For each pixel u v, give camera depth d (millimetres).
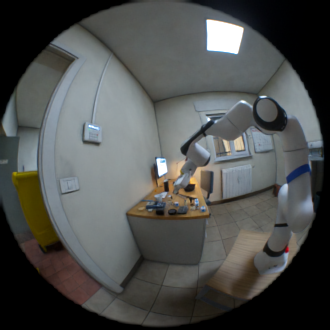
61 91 208
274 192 968
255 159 1430
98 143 567
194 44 488
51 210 179
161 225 627
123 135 872
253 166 1341
